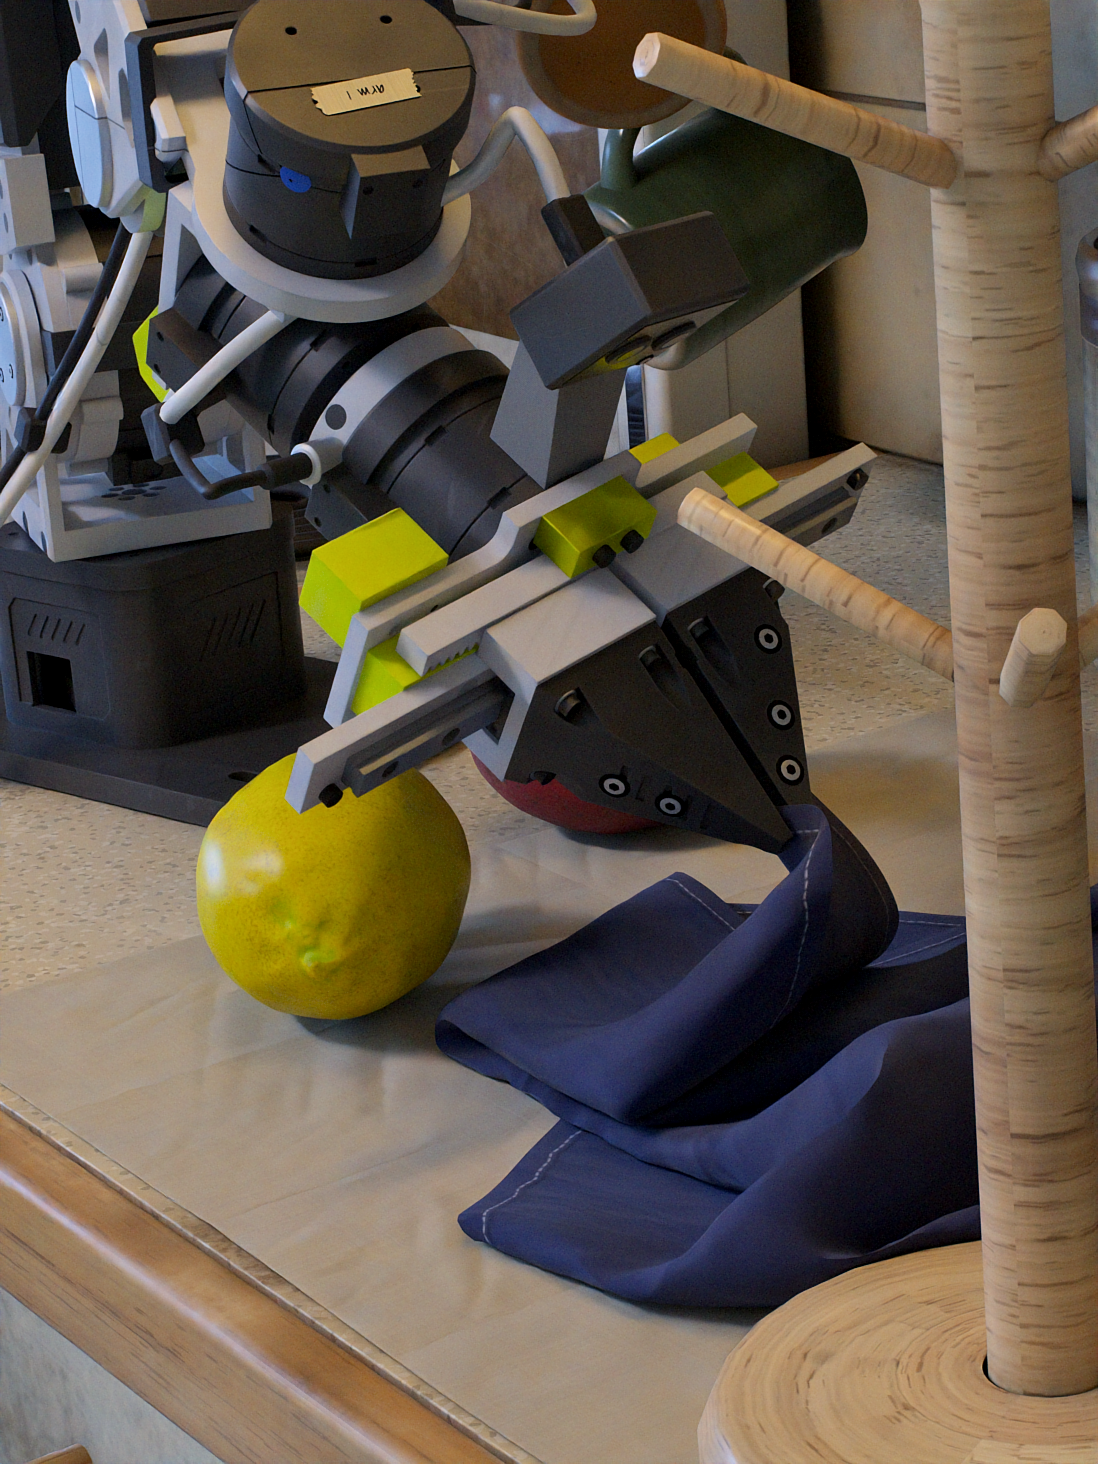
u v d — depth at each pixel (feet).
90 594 3.969
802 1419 2.443
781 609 4.457
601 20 4.197
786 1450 2.407
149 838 3.832
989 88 2.170
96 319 3.834
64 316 3.827
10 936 3.589
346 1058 3.236
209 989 3.413
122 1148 3.088
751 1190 2.683
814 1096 2.820
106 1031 3.334
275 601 4.092
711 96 2.110
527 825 3.786
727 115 4.509
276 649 4.105
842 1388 2.476
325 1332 2.761
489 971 3.406
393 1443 2.585
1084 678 4.116
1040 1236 2.397
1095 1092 2.391
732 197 4.438
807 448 5.177
